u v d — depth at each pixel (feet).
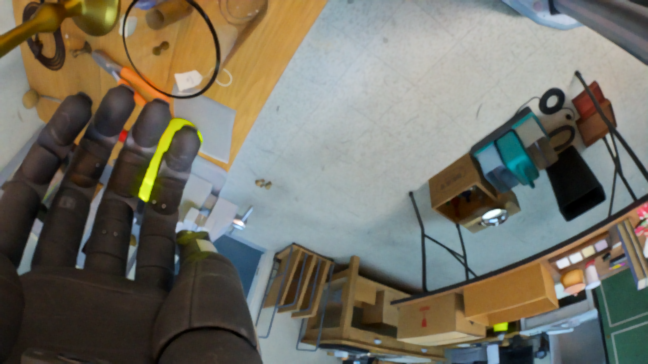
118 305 0.247
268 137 5.368
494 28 2.789
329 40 3.610
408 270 8.673
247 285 14.296
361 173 5.580
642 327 2.537
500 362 6.515
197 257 0.382
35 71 1.250
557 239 5.738
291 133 5.161
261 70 1.055
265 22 0.890
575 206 3.520
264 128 5.205
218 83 1.143
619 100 2.556
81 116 0.298
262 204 7.318
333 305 9.698
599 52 2.256
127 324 0.222
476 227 5.363
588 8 1.147
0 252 0.187
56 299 0.184
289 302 7.950
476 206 4.610
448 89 3.716
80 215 0.355
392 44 3.434
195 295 0.257
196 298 0.250
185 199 1.524
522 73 3.099
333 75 4.042
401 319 4.011
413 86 3.851
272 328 8.089
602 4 0.968
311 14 0.838
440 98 3.873
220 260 0.382
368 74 3.892
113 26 0.940
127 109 0.383
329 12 3.283
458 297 3.339
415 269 8.523
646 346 2.232
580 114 3.016
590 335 4.373
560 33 2.402
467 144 4.377
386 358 7.735
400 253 7.842
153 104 0.438
